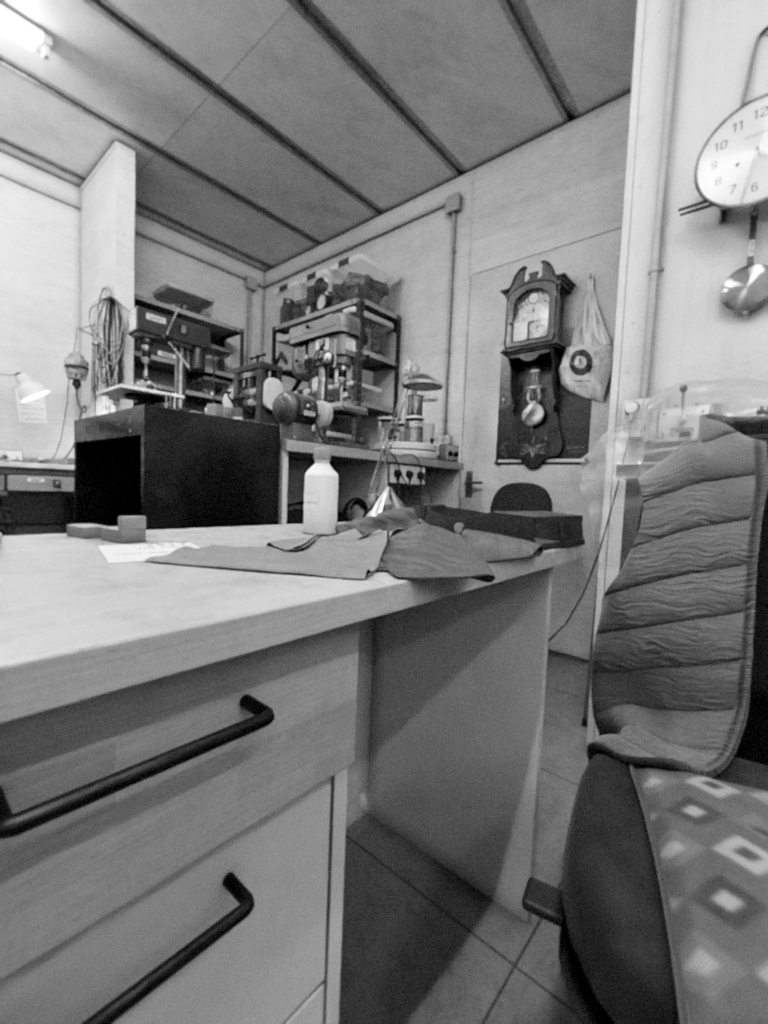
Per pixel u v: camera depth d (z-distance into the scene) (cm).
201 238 353.6
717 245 122.4
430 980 77.0
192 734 30.5
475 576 42.4
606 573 142.4
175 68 208.1
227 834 33.2
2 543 53.3
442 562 45.9
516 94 214.5
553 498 237.1
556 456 234.4
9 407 277.0
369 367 317.1
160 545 56.2
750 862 41.0
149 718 28.3
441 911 89.7
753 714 71.1
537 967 79.9
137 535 57.9
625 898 40.8
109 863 27.1
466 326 269.4
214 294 370.4
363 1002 73.3
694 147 125.3
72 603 29.5
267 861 38.5
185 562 44.0
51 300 289.0
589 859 45.3
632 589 72.6
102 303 251.2
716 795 50.8
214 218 326.0
